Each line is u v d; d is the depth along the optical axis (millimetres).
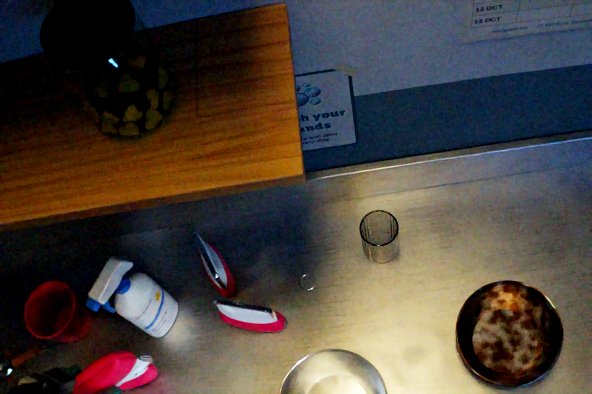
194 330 1122
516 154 1112
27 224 663
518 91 968
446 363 1049
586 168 1172
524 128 1072
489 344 1050
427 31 820
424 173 1138
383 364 1061
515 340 1048
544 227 1132
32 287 1194
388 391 1040
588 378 1008
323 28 794
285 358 1083
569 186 1160
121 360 814
